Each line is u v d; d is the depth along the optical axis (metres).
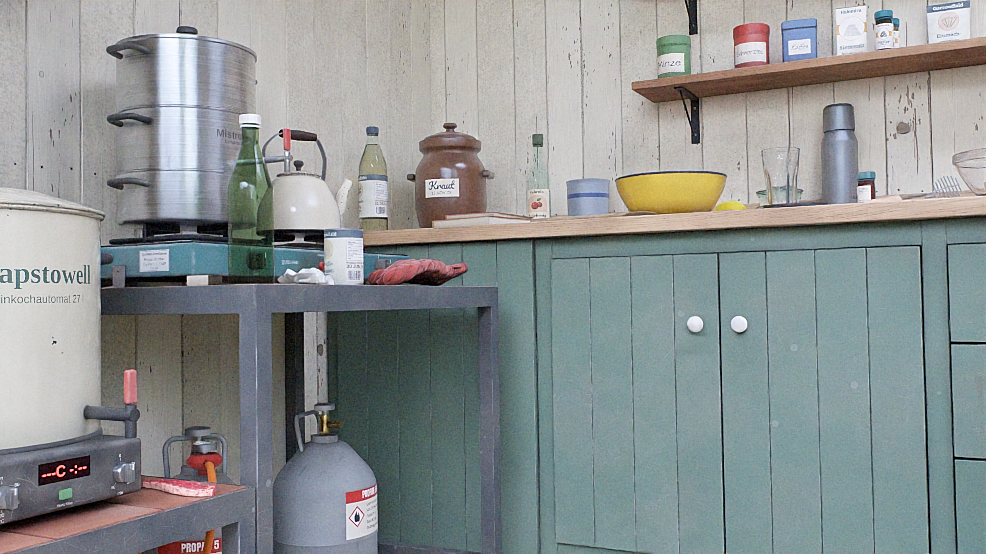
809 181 2.453
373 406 2.380
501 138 2.877
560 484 2.135
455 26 2.961
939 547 1.789
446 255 2.289
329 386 2.465
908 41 2.349
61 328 1.210
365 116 2.666
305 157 2.418
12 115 1.678
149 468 1.934
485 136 2.903
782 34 2.365
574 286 2.128
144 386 1.928
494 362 2.058
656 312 2.037
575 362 2.123
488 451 2.048
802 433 1.891
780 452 1.911
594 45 2.740
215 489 1.321
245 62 1.751
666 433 2.022
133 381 1.220
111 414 1.225
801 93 2.466
